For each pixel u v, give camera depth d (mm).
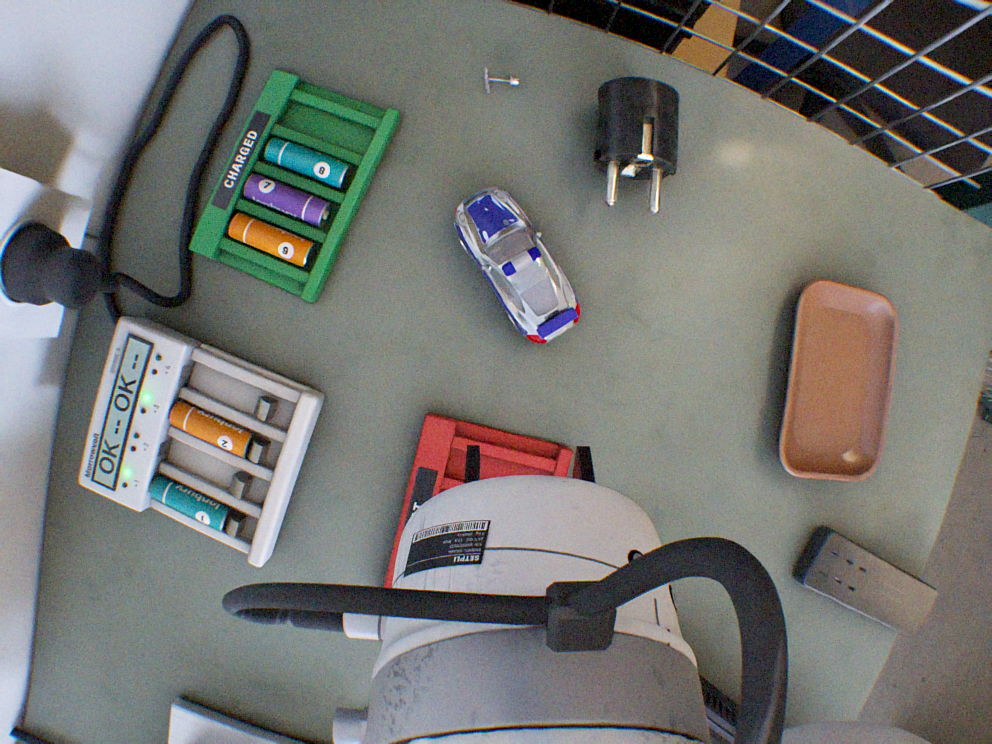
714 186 324
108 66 262
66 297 208
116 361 285
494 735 87
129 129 308
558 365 326
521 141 319
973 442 1283
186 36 308
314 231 307
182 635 328
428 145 318
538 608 99
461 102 317
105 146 291
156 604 326
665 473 332
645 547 143
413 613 100
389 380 324
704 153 323
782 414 322
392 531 328
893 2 771
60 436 318
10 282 201
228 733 318
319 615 141
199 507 299
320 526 327
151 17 279
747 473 334
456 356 324
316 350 322
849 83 810
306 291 307
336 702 333
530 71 317
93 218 306
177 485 303
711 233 325
